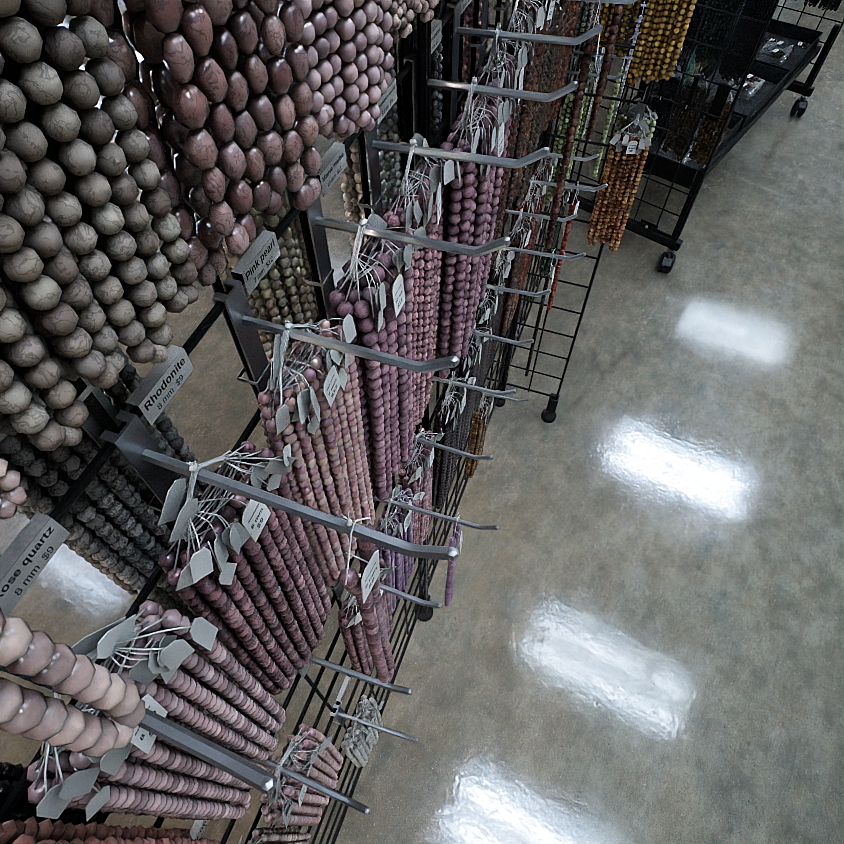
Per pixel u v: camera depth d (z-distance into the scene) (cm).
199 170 17.5
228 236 18.5
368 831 110.3
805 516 145.9
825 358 174.6
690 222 210.6
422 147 33.9
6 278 12.7
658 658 127.3
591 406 165.2
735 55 148.3
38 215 12.0
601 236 109.5
